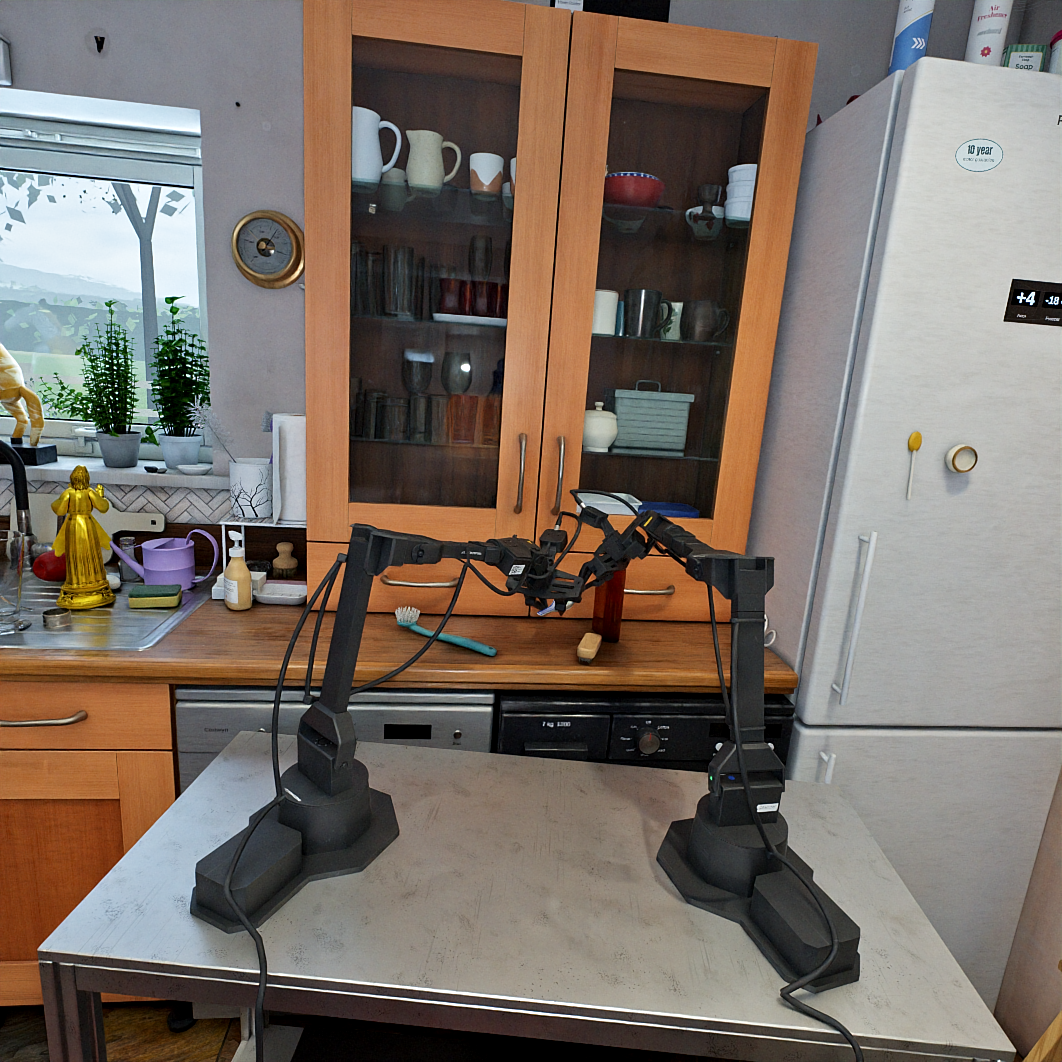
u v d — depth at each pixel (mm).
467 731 1290
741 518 1536
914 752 1361
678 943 811
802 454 1373
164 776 1258
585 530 1505
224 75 1523
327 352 1361
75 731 1220
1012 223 1134
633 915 849
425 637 1386
